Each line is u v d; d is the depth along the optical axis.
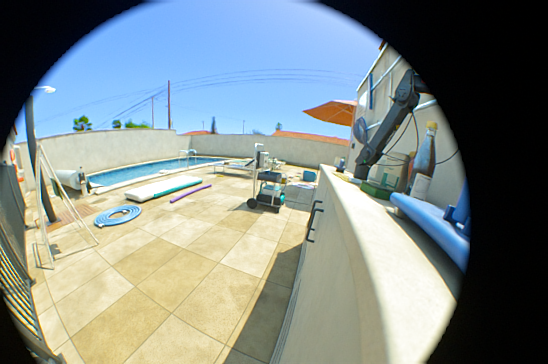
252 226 2.025
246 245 1.652
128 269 1.227
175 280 1.180
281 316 0.932
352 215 0.225
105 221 1.934
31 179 3.872
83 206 2.470
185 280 1.190
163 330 0.807
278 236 1.830
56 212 2.209
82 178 2.759
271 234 1.865
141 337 0.742
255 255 1.509
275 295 1.091
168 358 0.662
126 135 7.509
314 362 0.184
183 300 1.022
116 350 0.636
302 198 3.219
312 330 0.271
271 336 0.810
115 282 1.079
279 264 1.398
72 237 1.553
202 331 0.831
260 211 2.469
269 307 0.999
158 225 1.949
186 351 0.712
